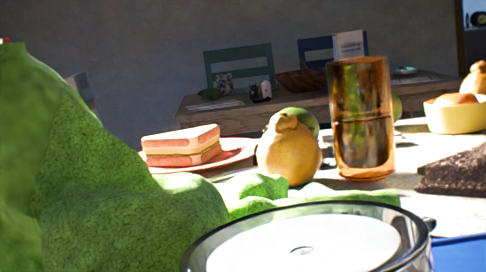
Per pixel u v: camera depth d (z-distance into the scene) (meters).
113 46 4.479
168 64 4.515
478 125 0.856
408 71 3.032
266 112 2.668
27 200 0.343
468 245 0.348
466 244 0.350
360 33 2.963
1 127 0.343
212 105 2.748
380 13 4.510
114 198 0.327
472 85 0.939
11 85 0.350
